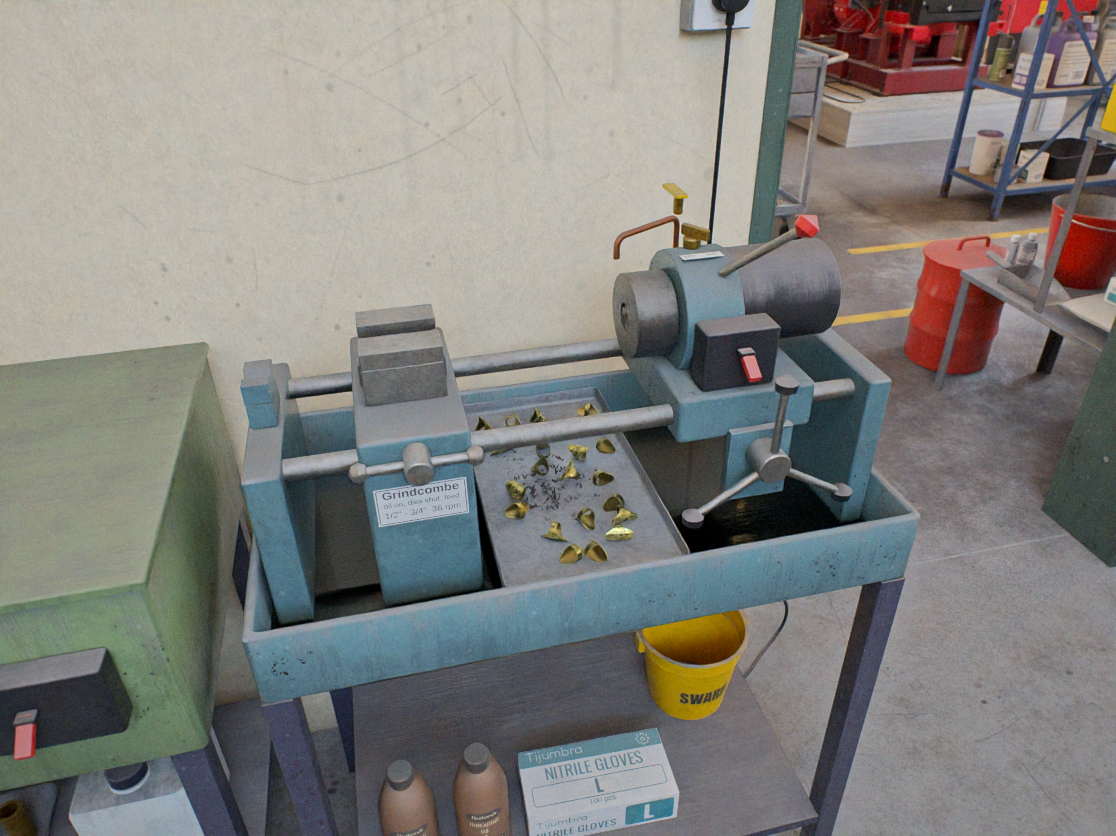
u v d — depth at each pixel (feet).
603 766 4.247
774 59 3.828
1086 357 9.660
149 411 3.212
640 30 3.631
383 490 2.878
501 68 3.576
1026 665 5.841
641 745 4.349
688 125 3.909
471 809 3.794
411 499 2.927
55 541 2.562
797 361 3.707
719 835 4.145
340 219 3.751
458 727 4.710
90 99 3.270
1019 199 14.622
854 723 3.844
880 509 3.414
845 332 10.308
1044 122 18.651
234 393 4.072
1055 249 7.249
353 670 2.892
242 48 3.303
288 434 3.128
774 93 3.914
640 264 4.234
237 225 3.657
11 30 3.092
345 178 3.661
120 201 3.491
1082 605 6.321
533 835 4.064
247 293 3.827
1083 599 6.374
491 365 3.503
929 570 6.673
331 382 3.371
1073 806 4.938
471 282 4.064
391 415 2.918
